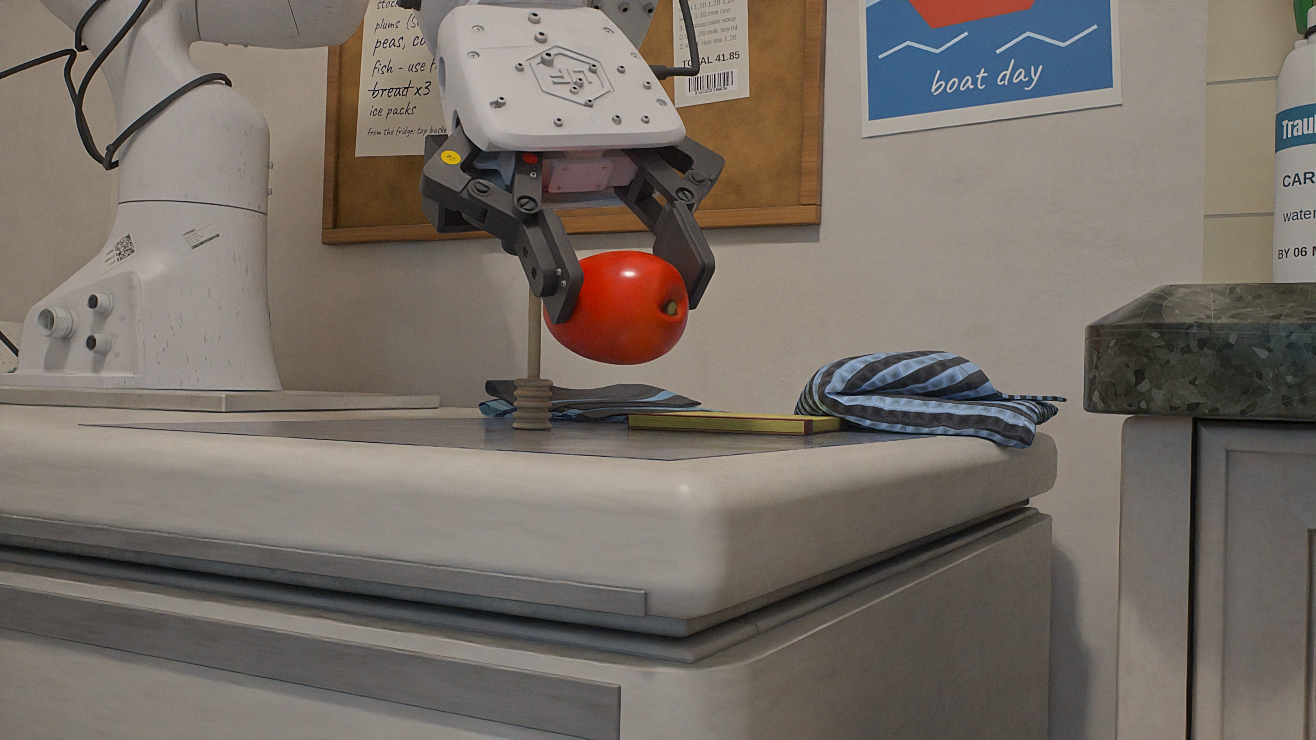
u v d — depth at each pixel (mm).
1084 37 938
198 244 887
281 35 938
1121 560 376
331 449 423
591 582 361
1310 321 324
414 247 1248
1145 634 370
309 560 411
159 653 450
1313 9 669
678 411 808
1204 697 360
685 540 348
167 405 766
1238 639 361
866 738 476
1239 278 876
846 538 450
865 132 1020
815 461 442
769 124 1054
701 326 1089
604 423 747
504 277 1193
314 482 414
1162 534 368
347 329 1287
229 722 434
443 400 1224
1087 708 925
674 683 356
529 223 509
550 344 1165
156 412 733
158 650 450
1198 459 366
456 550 384
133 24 872
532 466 379
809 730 418
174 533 446
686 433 620
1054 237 946
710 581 349
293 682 418
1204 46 900
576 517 363
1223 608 360
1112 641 918
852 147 1027
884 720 497
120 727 461
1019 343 957
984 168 974
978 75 976
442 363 1226
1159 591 368
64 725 477
